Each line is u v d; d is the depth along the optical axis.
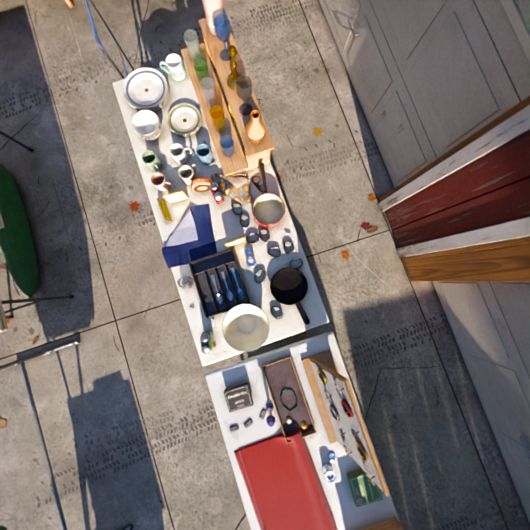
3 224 1.991
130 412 2.026
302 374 1.338
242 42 2.327
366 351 2.062
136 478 1.979
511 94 1.153
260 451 1.298
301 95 2.275
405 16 1.536
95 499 1.966
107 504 1.963
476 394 2.027
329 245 2.146
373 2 1.742
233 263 1.393
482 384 1.920
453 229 1.516
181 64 1.422
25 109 2.275
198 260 1.362
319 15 2.350
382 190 2.189
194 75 1.373
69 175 2.215
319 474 1.292
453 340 2.067
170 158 1.455
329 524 1.243
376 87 1.979
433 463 1.980
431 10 1.373
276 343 2.071
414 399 2.025
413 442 1.995
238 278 1.385
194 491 1.969
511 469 1.924
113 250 2.150
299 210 2.176
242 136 1.212
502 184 1.166
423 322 2.082
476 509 1.947
